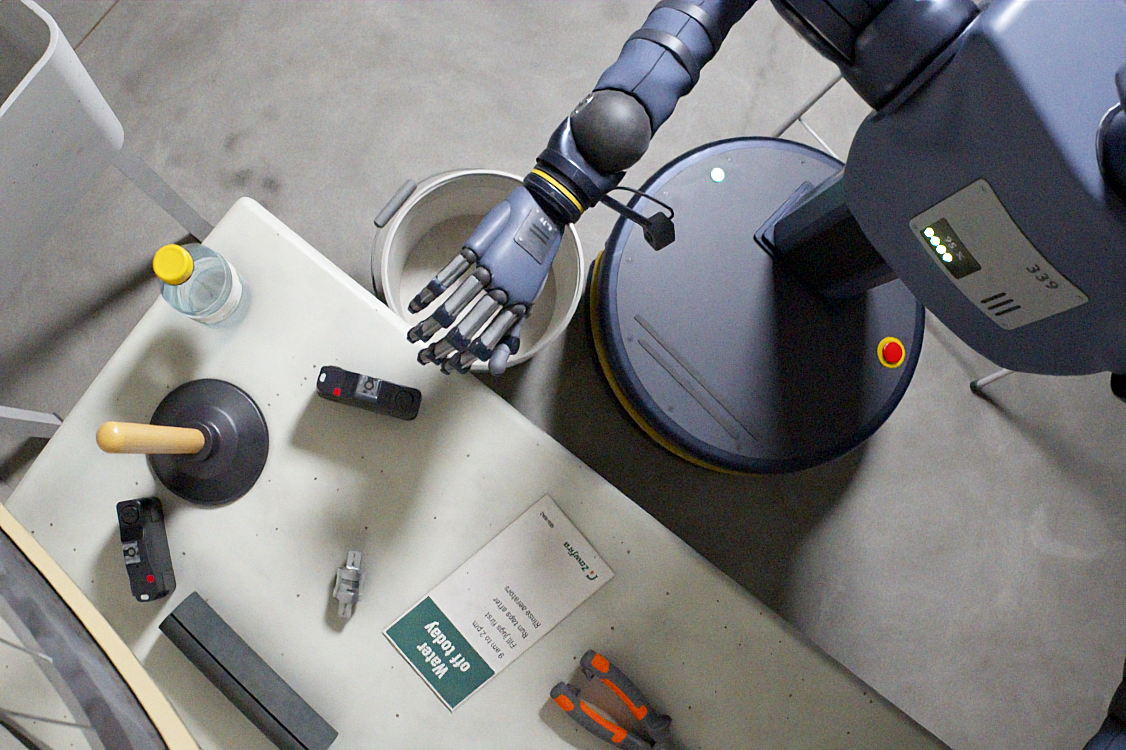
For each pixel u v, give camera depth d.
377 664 1.023
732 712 1.059
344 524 1.030
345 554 1.028
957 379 1.895
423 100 1.823
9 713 0.416
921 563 1.860
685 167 1.595
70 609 0.526
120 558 1.001
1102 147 0.628
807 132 1.899
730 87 1.888
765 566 1.827
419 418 1.047
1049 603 1.885
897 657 1.842
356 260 1.788
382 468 1.039
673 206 1.587
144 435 0.752
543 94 1.848
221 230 1.039
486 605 1.037
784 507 1.839
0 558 0.521
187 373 1.024
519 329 0.900
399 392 0.988
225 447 0.991
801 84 1.905
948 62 0.659
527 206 0.881
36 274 1.721
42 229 1.162
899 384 1.608
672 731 1.051
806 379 1.590
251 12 1.800
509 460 1.054
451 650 1.030
